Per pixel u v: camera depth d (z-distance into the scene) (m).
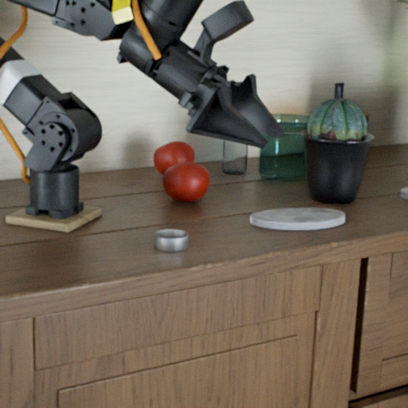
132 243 0.969
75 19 0.936
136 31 0.922
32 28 1.229
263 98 1.475
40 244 0.953
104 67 1.303
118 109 1.334
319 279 1.019
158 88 1.362
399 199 1.215
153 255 0.929
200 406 0.974
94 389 0.892
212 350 0.968
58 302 0.825
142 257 0.921
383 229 1.061
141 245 0.963
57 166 1.002
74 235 0.992
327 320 1.043
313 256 0.986
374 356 1.106
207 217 1.087
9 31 1.213
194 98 0.876
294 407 1.060
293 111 1.516
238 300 0.961
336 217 1.072
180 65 0.915
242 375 0.996
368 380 1.111
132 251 0.940
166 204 1.143
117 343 0.889
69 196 1.023
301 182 1.299
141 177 1.294
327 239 1.011
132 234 1.003
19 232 0.995
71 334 0.857
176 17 0.911
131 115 1.348
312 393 1.063
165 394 0.943
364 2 1.540
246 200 1.179
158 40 0.922
